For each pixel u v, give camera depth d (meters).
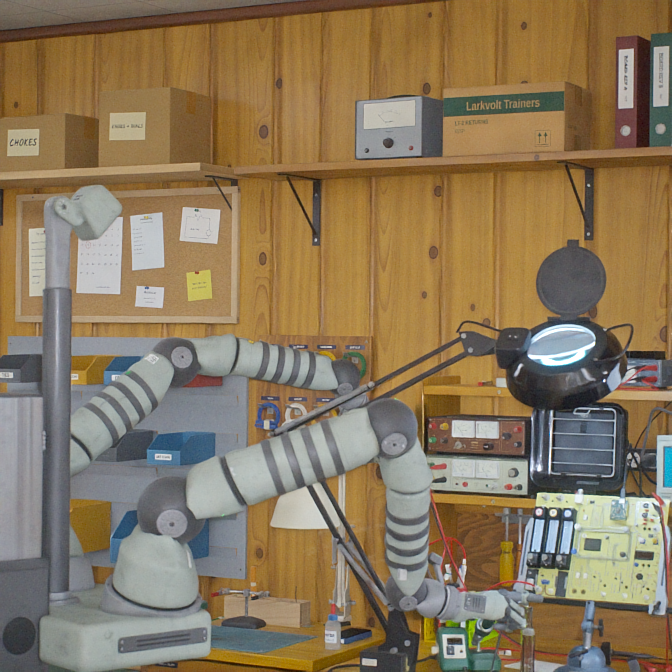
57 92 4.875
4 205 4.966
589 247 4.109
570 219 4.130
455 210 4.277
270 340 4.515
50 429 3.105
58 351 3.105
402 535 3.098
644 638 3.838
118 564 3.008
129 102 4.480
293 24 4.503
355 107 4.222
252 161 4.562
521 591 3.286
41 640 2.959
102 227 3.129
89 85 4.821
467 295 4.260
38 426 2.988
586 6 4.113
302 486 2.990
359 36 4.408
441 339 4.295
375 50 4.390
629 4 4.061
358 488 4.406
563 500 3.574
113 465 4.777
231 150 4.594
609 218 4.083
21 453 2.967
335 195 4.441
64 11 4.655
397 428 2.963
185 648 2.993
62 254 3.117
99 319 4.780
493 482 3.821
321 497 3.751
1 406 2.941
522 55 4.191
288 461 2.958
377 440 2.968
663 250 4.019
